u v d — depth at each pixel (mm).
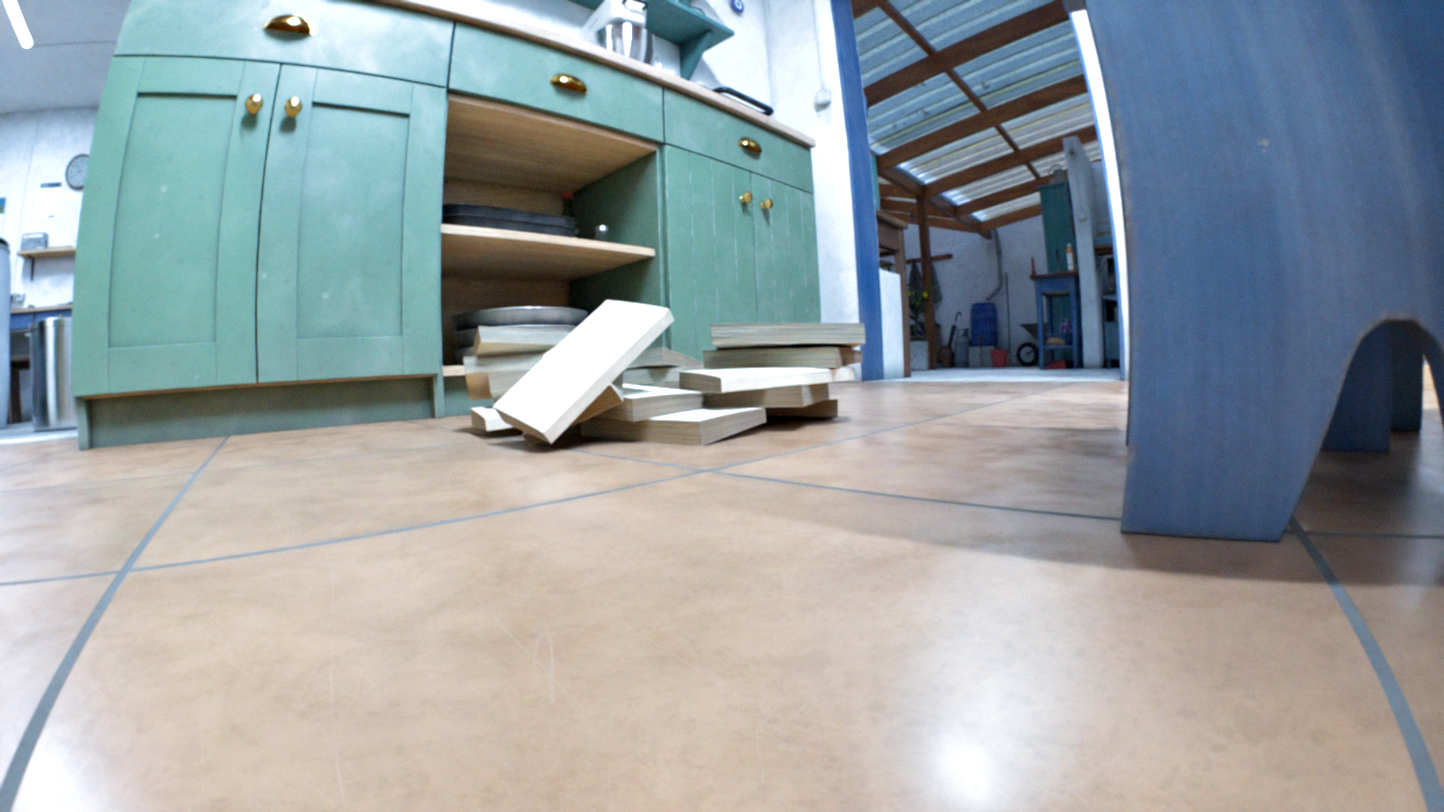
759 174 1610
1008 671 101
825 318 2315
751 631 135
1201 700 72
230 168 671
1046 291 4108
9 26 1006
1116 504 212
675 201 1371
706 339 1457
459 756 82
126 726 63
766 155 1628
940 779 73
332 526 231
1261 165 124
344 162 821
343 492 311
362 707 93
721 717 97
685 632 136
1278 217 123
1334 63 91
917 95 3820
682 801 74
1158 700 77
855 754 83
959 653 112
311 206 788
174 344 635
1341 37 84
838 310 2265
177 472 370
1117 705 80
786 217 1698
